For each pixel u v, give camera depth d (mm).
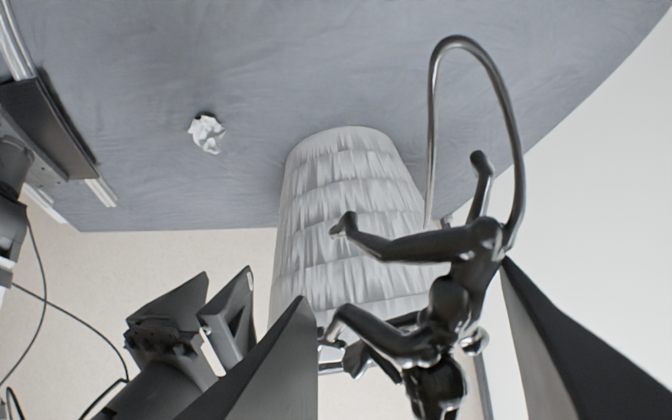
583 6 232
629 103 310
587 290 397
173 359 160
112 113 296
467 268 67
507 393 549
